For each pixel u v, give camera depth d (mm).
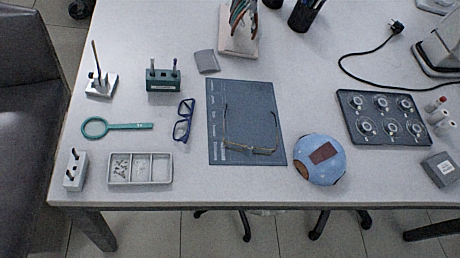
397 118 903
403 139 865
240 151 728
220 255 1315
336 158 705
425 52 1068
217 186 673
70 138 654
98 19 843
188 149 703
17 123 931
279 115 814
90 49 785
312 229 1469
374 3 1211
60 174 611
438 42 1020
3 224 815
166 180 650
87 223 769
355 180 763
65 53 1664
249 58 898
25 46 897
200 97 786
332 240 1463
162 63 815
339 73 952
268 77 877
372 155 816
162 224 1326
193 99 755
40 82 1055
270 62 909
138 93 750
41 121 986
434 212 1677
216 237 1350
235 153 722
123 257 1228
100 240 979
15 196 855
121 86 749
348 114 867
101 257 1210
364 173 780
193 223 1358
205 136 730
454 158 878
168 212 1358
